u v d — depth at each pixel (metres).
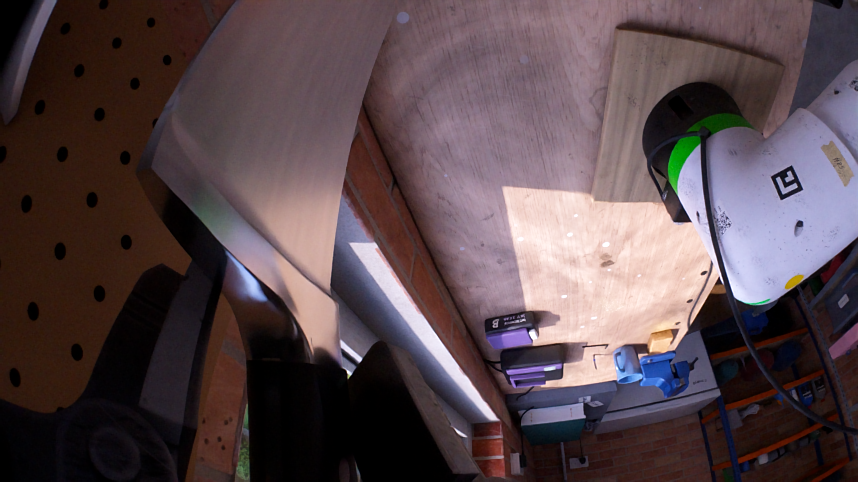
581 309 0.772
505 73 0.350
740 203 0.253
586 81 0.360
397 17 0.284
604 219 0.547
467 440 1.048
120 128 0.064
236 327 0.162
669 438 2.352
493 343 0.773
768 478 1.893
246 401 0.155
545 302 0.737
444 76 0.348
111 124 0.059
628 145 0.417
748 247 0.248
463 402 0.912
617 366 0.901
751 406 2.039
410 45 0.313
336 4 0.062
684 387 0.996
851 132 0.161
